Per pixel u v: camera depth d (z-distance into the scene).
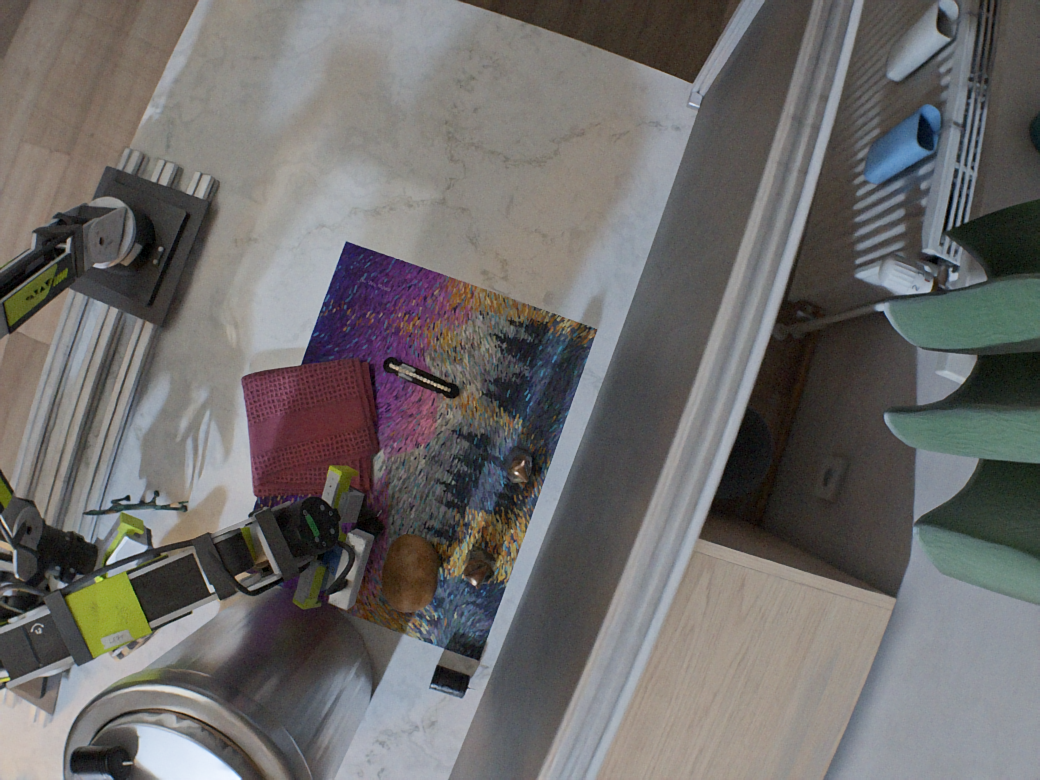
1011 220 0.640
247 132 1.016
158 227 0.959
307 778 0.628
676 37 1.761
